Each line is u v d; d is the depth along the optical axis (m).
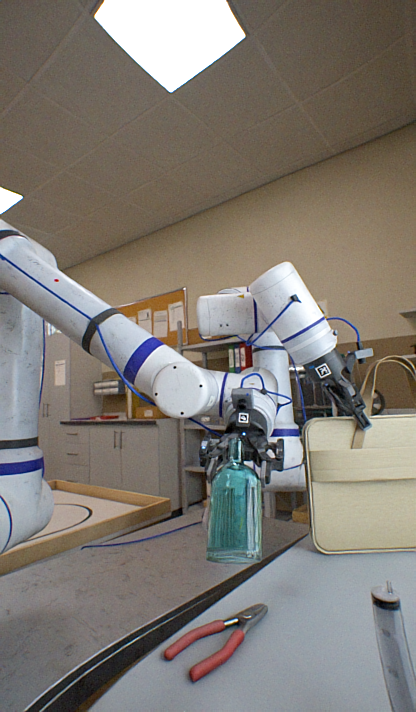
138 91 2.365
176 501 3.434
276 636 0.495
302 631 0.503
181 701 0.404
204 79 2.297
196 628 0.500
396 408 2.713
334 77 2.329
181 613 0.826
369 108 2.591
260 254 3.477
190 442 3.662
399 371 2.715
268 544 1.147
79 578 0.970
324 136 2.855
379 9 2.028
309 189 3.222
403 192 2.765
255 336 1.393
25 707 0.604
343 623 0.517
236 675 0.432
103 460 3.769
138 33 2.006
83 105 2.457
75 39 2.047
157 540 1.219
